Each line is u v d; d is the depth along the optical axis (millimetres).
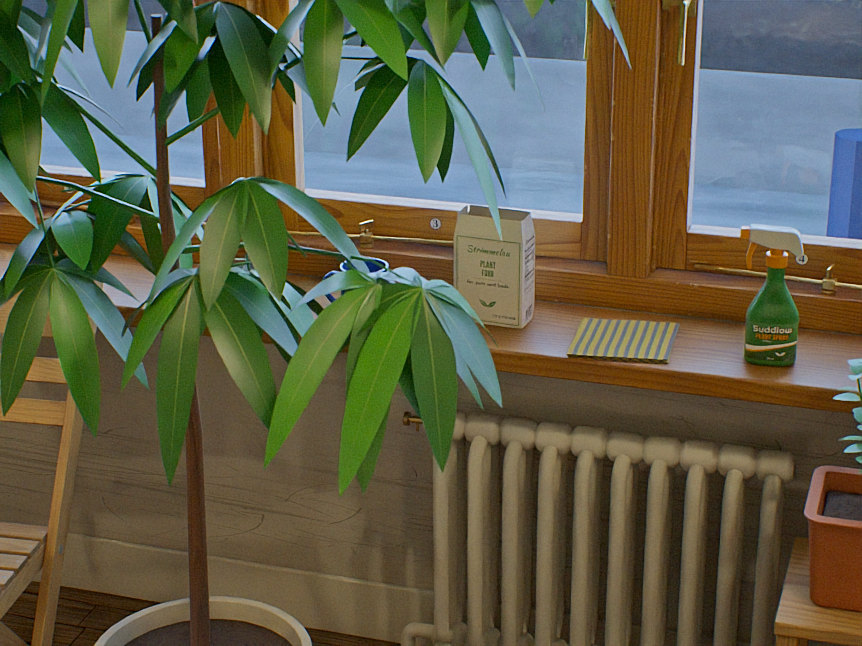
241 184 2186
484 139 2369
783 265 2648
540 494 2884
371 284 2120
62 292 2496
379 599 3292
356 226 3085
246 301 2194
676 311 2903
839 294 2826
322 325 2112
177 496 3364
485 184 2321
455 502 3011
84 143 2384
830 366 2702
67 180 3234
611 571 2896
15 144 2339
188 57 2176
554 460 2875
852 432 2886
